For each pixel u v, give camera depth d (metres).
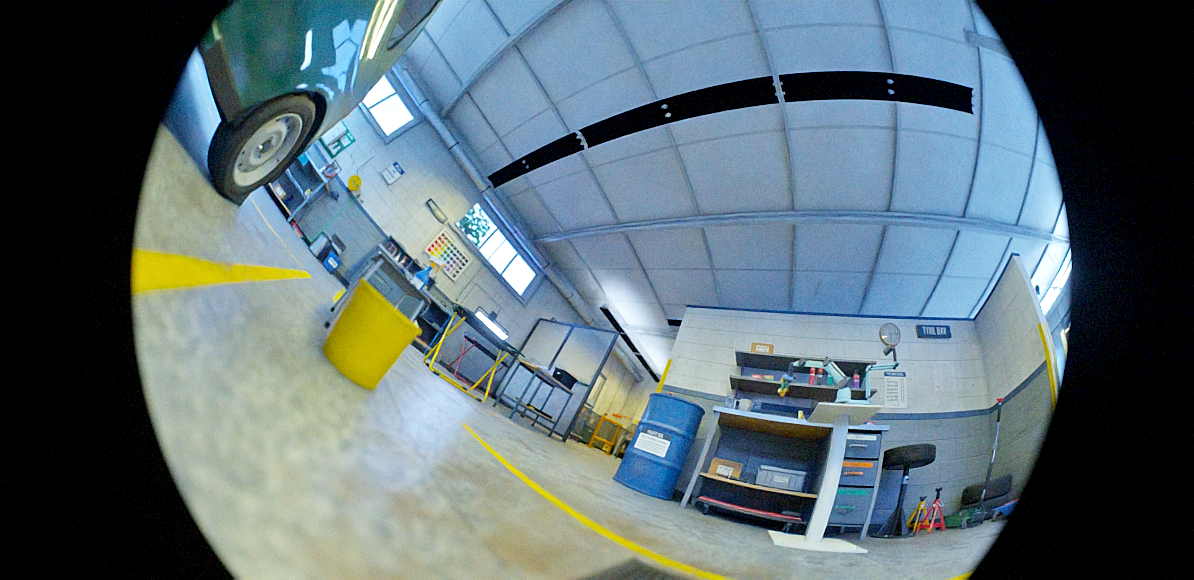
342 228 2.955
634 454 1.920
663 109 2.440
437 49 2.872
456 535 0.245
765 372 2.387
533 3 2.061
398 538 0.158
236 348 0.129
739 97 1.959
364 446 0.301
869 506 0.718
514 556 0.267
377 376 0.607
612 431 9.281
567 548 0.375
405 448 0.429
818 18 1.065
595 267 6.299
